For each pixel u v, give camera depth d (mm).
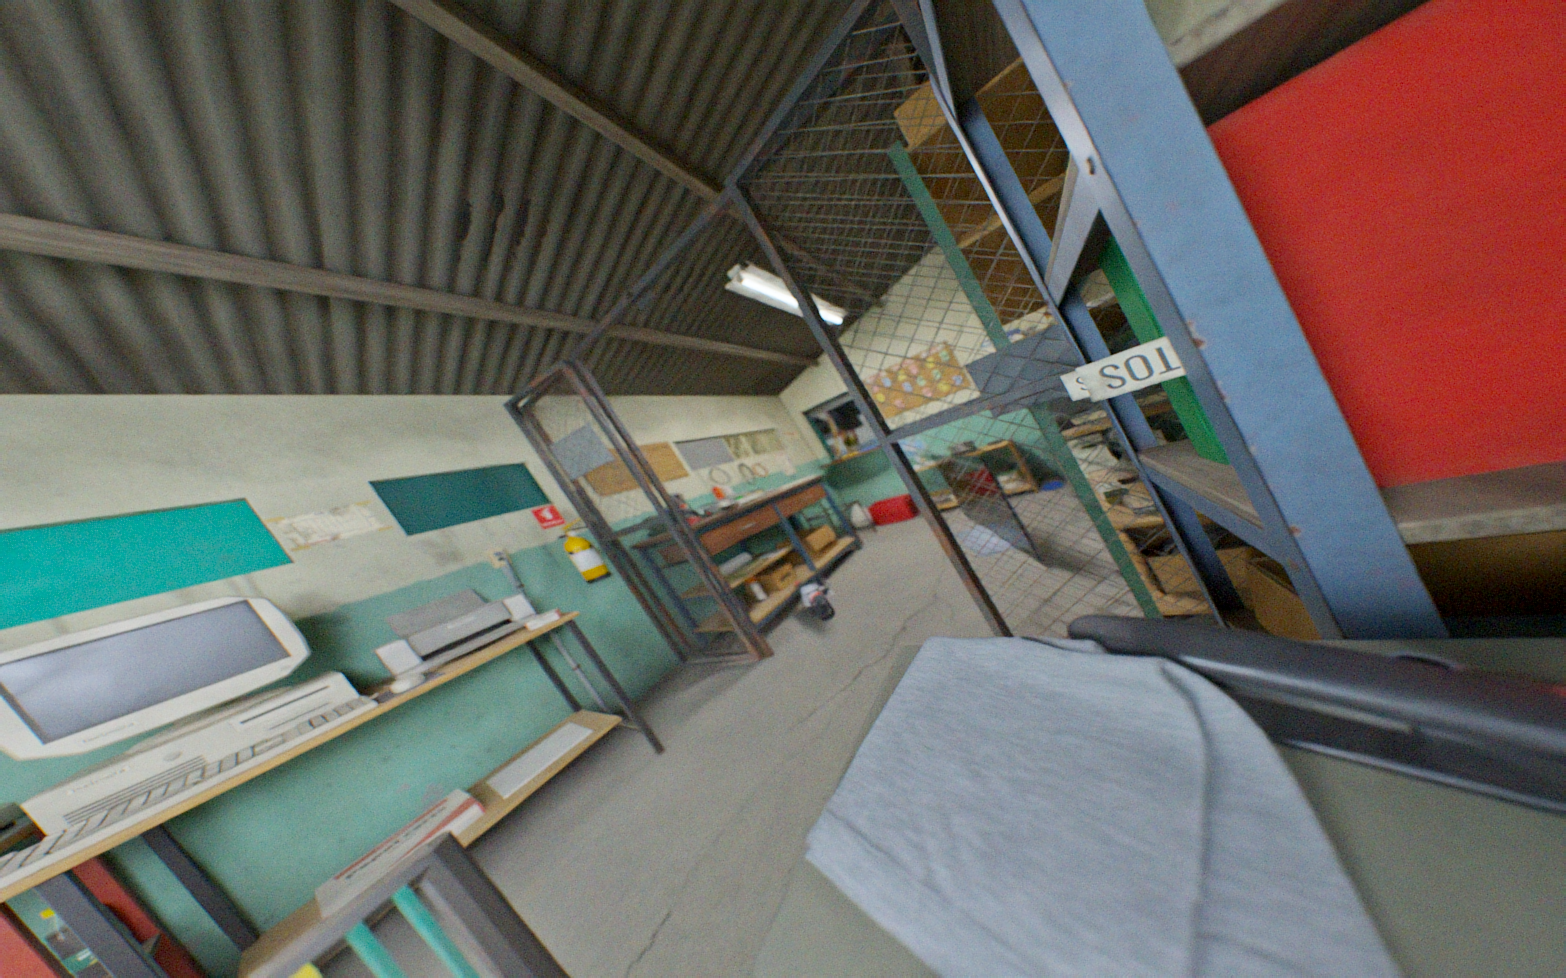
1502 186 182
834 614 1944
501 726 1420
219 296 1035
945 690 249
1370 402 225
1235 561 955
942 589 1823
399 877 172
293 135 858
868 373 3574
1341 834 132
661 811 1047
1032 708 211
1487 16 170
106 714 751
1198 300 198
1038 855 144
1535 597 377
